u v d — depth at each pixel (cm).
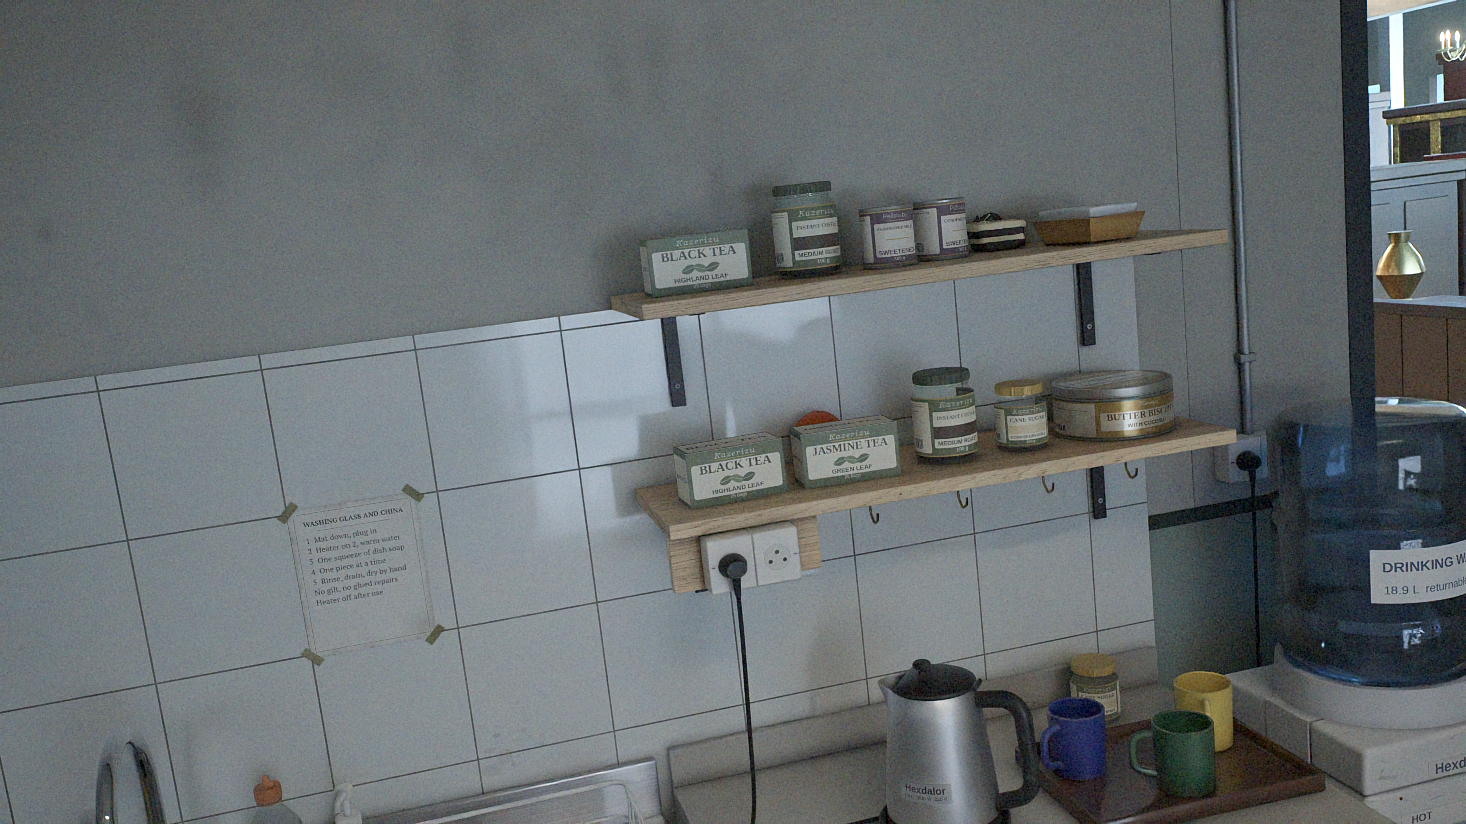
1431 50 1371.1
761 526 162.0
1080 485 201.2
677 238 162.8
